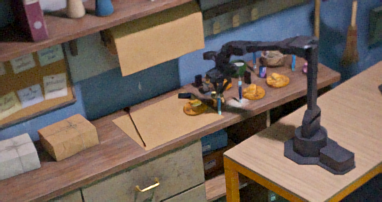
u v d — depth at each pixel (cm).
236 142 305.4
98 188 242.1
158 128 256.3
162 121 260.4
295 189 224.6
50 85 249.4
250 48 229.9
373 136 245.0
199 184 269.7
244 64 278.9
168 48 246.5
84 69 254.5
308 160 235.9
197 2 249.7
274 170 234.8
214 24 271.2
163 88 278.8
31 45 212.2
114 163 240.3
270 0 283.4
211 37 277.7
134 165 245.1
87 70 255.4
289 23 295.9
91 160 243.6
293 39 222.1
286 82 271.8
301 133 237.5
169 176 257.3
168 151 250.1
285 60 285.8
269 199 299.8
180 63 276.5
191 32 248.2
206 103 268.0
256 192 307.7
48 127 251.0
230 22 278.6
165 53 246.9
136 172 247.5
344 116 258.4
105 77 261.3
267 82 273.4
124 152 245.4
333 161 227.8
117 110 271.7
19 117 249.9
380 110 258.9
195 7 245.2
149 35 239.6
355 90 273.5
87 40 248.6
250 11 281.0
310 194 221.5
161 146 245.9
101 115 269.9
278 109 319.8
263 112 271.7
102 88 263.2
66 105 258.9
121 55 237.8
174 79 279.3
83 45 248.9
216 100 262.3
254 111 260.8
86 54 251.5
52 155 246.4
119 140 252.6
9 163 236.9
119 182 245.8
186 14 243.9
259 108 261.4
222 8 270.6
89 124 249.4
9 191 233.4
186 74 281.2
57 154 243.3
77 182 234.2
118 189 247.3
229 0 272.4
